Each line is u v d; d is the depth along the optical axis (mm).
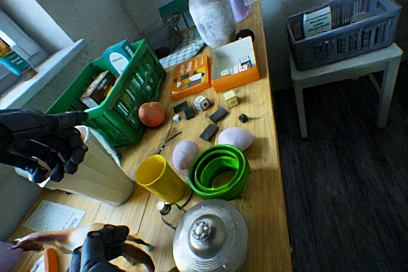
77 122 273
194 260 309
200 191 385
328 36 894
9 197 673
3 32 871
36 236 365
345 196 1017
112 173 489
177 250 334
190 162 503
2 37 887
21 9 891
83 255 158
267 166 446
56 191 690
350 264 855
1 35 880
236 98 596
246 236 310
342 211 982
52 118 237
